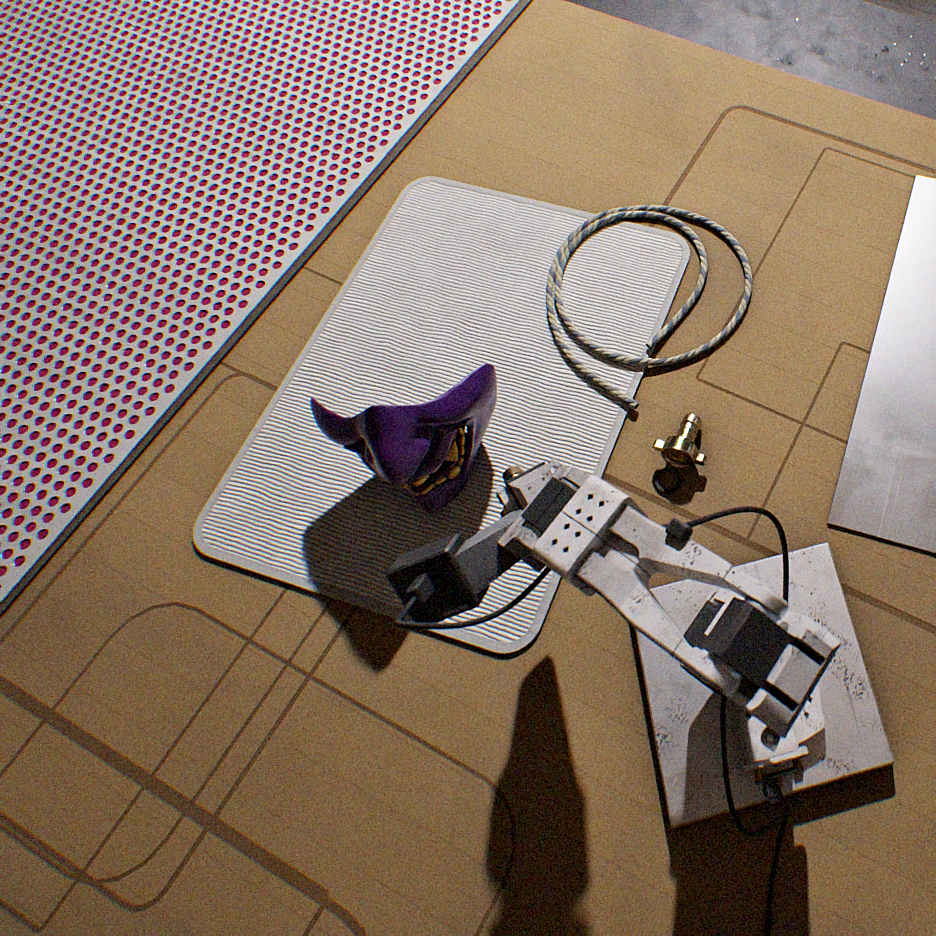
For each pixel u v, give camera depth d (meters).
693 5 0.945
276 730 0.580
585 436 0.676
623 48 0.895
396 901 0.530
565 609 0.615
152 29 0.920
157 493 0.665
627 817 0.549
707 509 0.648
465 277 0.753
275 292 0.752
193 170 0.823
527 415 0.686
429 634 0.608
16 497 0.663
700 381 0.702
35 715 0.588
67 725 0.585
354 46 0.899
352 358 0.716
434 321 0.732
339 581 0.625
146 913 0.530
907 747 0.565
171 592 0.627
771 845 0.540
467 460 0.638
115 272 0.766
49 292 0.755
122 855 0.546
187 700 0.591
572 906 0.527
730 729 0.544
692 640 0.453
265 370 0.717
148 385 0.707
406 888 0.533
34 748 0.578
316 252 0.775
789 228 0.775
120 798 0.562
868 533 0.633
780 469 0.663
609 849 0.541
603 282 0.747
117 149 0.836
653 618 0.364
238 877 0.538
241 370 0.717
